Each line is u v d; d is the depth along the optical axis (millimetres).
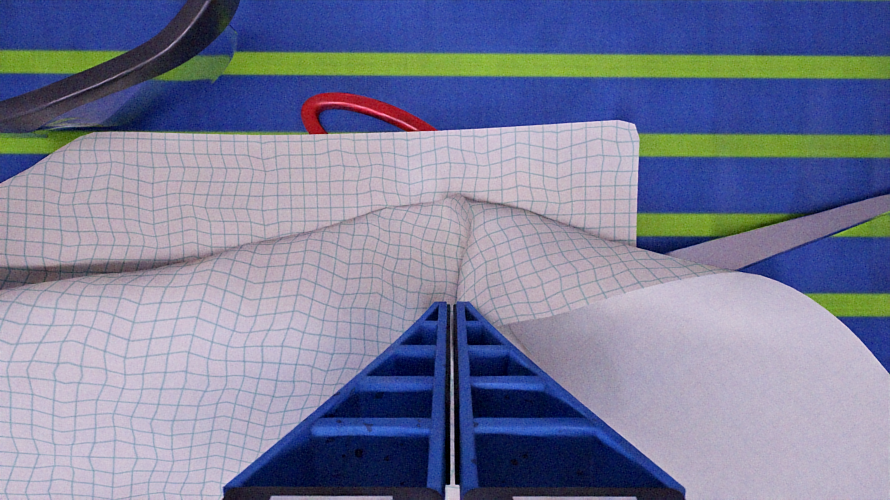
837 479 161
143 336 130
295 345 145
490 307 143
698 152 189
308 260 149
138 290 131
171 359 133
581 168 171
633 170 167
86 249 175
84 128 187
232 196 182
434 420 89
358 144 179
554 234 153
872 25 191
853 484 160
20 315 124
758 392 164
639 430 168
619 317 171
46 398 128
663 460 166
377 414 105
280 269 145
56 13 187
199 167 180
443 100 189
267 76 188
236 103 188
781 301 147
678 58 190
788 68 190
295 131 188
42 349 124
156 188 179
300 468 87
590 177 171
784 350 159
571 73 189
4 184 169
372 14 189
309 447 89
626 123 163
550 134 171
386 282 166
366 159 180
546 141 172
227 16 154
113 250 178
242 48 188
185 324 132
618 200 171
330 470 91
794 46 190
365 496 71
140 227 179
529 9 190
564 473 91
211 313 135
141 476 144
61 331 125
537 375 105
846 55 191
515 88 189
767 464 164
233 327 137
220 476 151
